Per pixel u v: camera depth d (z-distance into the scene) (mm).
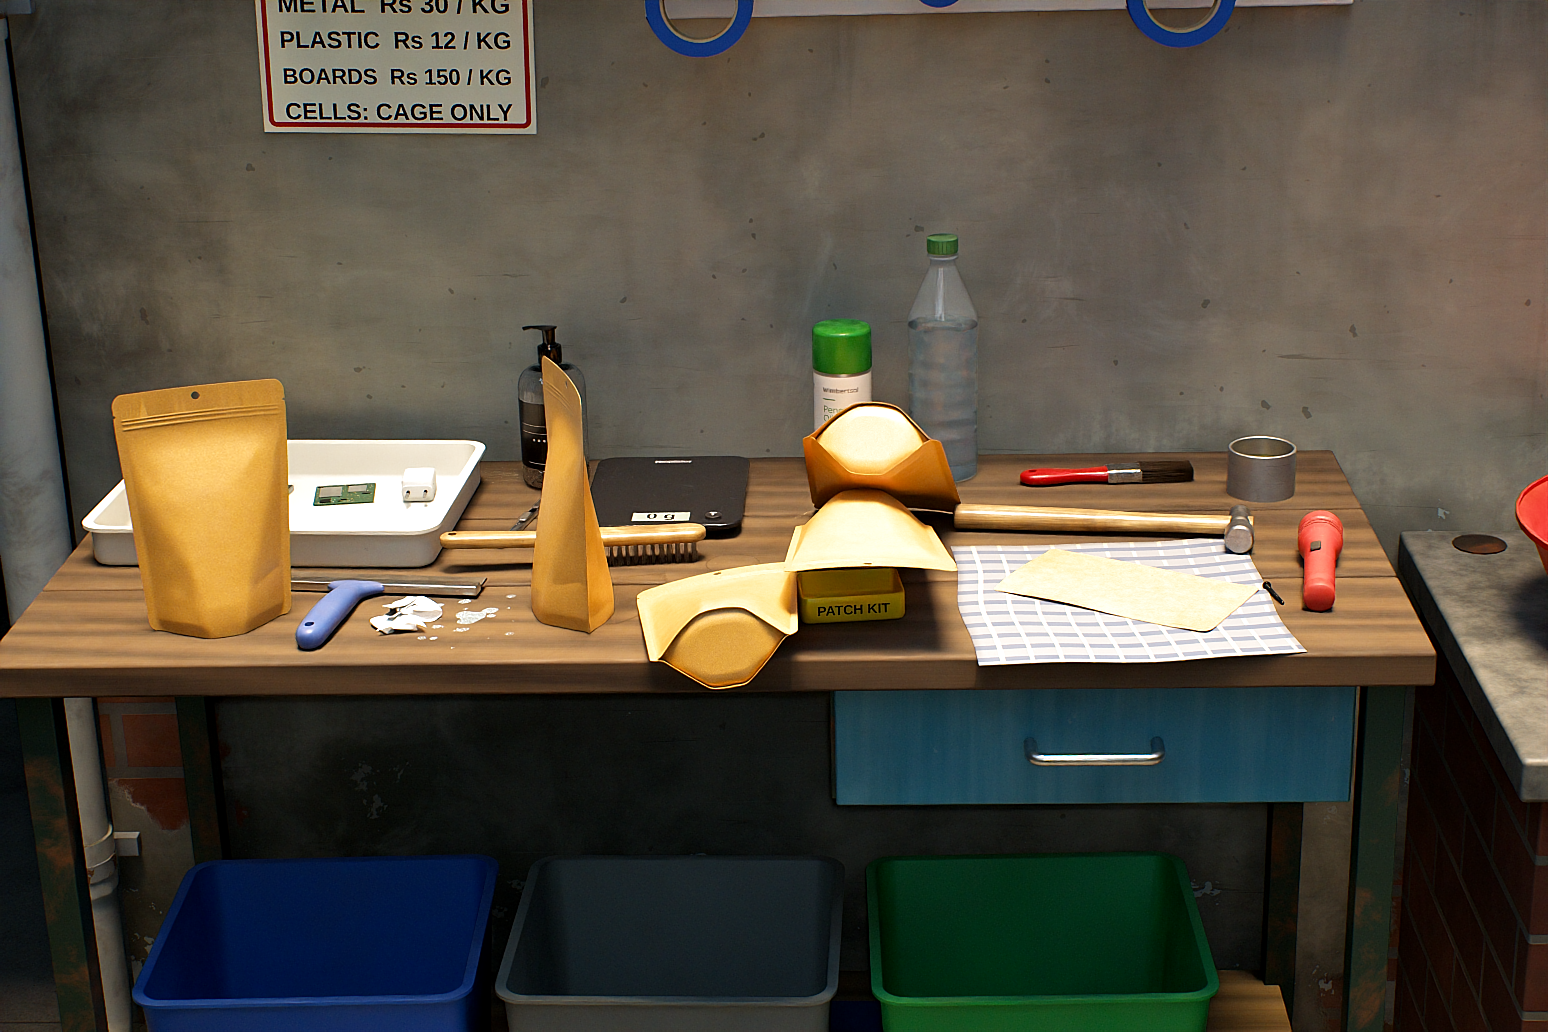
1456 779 2762
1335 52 2723
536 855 3100
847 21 2732
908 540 2413
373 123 2787
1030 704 2408
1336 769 2419
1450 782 2792
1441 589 2739
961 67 2744
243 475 2431
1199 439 2881
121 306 2877
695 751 3043
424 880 2912
